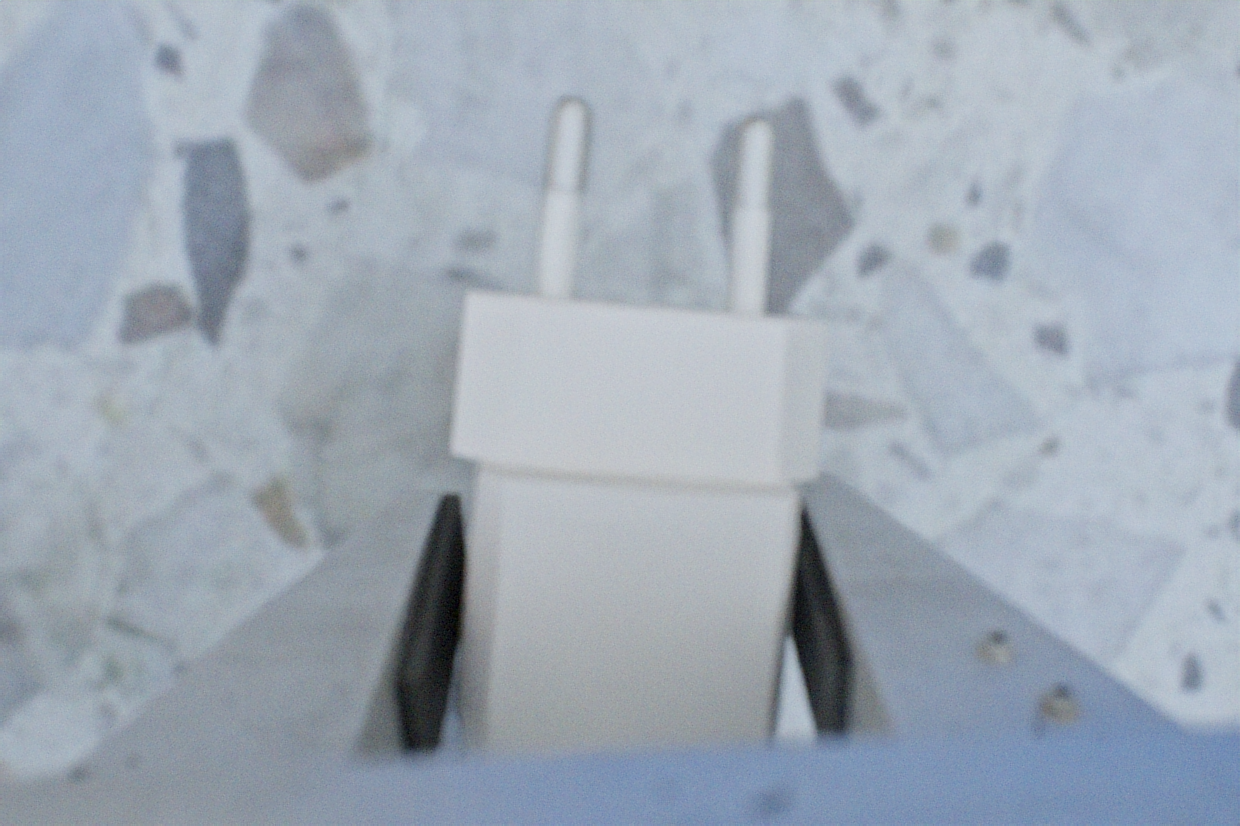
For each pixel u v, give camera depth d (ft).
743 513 0.315
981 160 0.475
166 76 0.441
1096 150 0.479
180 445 0.460
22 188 0.442
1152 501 0.502
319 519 0.469
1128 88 0.477
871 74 0.466
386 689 0.294
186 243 0.450
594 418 0.331
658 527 0.312
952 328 0.483
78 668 0.468
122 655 0.469
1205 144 0.483
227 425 0.461
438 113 0.453
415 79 0.450
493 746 0.319
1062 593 0.504
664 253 0.468
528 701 0.317
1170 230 0.486
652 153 0.462
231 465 0.463
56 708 0.469
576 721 0.317
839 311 0.478
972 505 0.494
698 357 0.333
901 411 0.486
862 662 0.290
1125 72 0.476
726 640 0.319
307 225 0.454
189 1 0.439
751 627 0.320
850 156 0.470
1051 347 0.488
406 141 0.453
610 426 0.332
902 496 0.491
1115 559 0.504
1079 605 0.505
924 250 0.478
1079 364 0.490
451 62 0.450
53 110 0.439
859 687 0.296
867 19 0.463
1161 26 0.475
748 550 0.317
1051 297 0.485
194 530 0.465
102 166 0.444
